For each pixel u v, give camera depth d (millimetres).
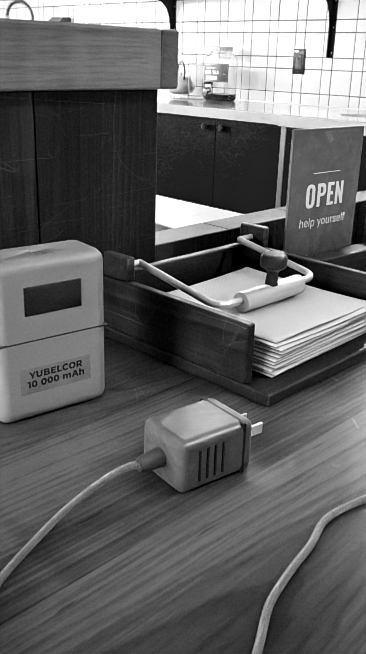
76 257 402
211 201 3194
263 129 2895
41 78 482
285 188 2844
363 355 512
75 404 437
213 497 348
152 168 594
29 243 526
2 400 401
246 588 289
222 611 276
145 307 500
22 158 502
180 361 487
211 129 3093
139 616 273
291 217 644
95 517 330
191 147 3203
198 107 3083
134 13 4127
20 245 521
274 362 455
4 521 326
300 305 524
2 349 390
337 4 3203
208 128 3104
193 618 272
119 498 345
